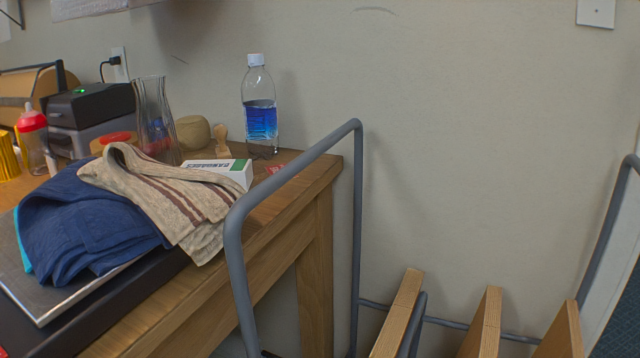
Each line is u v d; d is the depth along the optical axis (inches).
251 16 30.32
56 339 10.64
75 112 29.32
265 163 29.70
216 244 16.80
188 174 17.41
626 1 17.22
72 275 12.29
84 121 30.33
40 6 45.51
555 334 23.86
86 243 12.77
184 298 15.26
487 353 20.93
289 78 30.92
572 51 20.25
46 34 46.90
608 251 22.73
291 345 45.02
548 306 27.15
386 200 30.96
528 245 26.36
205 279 16.48
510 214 26.27
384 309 33.43
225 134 30.10
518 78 22.66
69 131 30.67
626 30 17.90
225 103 35.12
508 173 25.30
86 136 30.76
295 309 41.73
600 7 18.13
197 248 15.33
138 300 14.24
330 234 32.80
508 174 25.33
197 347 18.17
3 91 42.68
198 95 36.37
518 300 28.35
